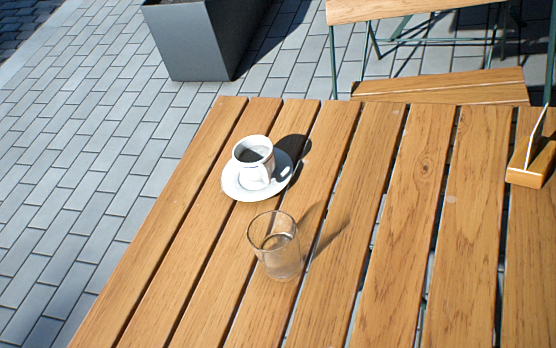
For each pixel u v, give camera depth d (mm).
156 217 759
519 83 1108
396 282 582
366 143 742
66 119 2357
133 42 2699
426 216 630
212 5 1971
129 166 1992
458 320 536
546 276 545
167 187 798
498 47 1869
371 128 761
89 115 2327
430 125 732
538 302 529
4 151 2311
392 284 581
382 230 633
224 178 758
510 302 536
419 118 748
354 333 555
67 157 2148
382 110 781
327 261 624
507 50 1845
